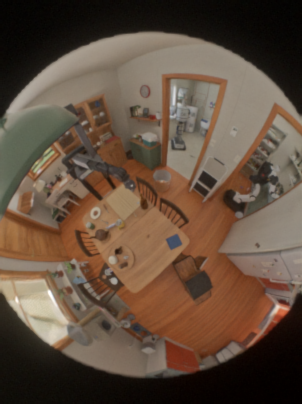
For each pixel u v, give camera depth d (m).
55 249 1.315
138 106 1.300
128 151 2.724
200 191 1.788
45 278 0.643
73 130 1.087
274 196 0.732
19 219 0.688
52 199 1.434
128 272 0.856
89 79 0.568
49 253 1.087
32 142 0.053
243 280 1.092
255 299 0.728
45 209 1.602
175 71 0.451
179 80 1.449
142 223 1.086
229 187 2.091
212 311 0.925
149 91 0.922
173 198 2.040
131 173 2.431
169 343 0.571
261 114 0.278
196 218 1.817
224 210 1.832
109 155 2.002
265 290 0.707
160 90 0.839
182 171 2.366
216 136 0.933
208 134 0.991
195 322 0.862
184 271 0.955
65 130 0.100
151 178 2.310
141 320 0.986
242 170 2.194
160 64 0.408
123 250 0.936
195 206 1.929
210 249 1.527
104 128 1.706
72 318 0.441
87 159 0.667
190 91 2.022
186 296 1.184
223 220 1.742
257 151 1.517
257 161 1.699
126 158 2.452
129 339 0.616
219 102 0.534
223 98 0.465
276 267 0.378
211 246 1.550
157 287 1.314
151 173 2.383
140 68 0.548
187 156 2.640
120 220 1.062
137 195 1.249
